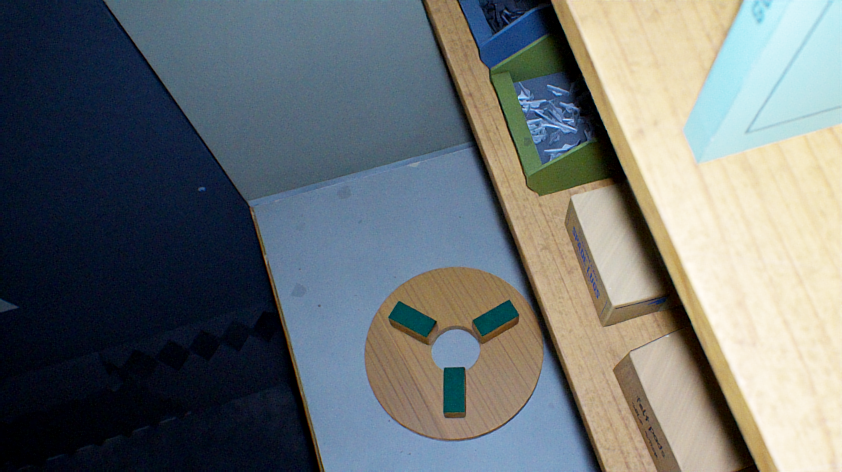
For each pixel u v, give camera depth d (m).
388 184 1.004
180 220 0.965
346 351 0.923
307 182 0.983
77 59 0.679
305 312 0.936
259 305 1.285
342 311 0.940
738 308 0.273
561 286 0.590
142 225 0.947
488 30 0.619
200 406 1.578
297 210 0.981
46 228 0.889
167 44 0.694
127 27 0.664
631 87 0.301
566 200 0.616
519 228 0.604
